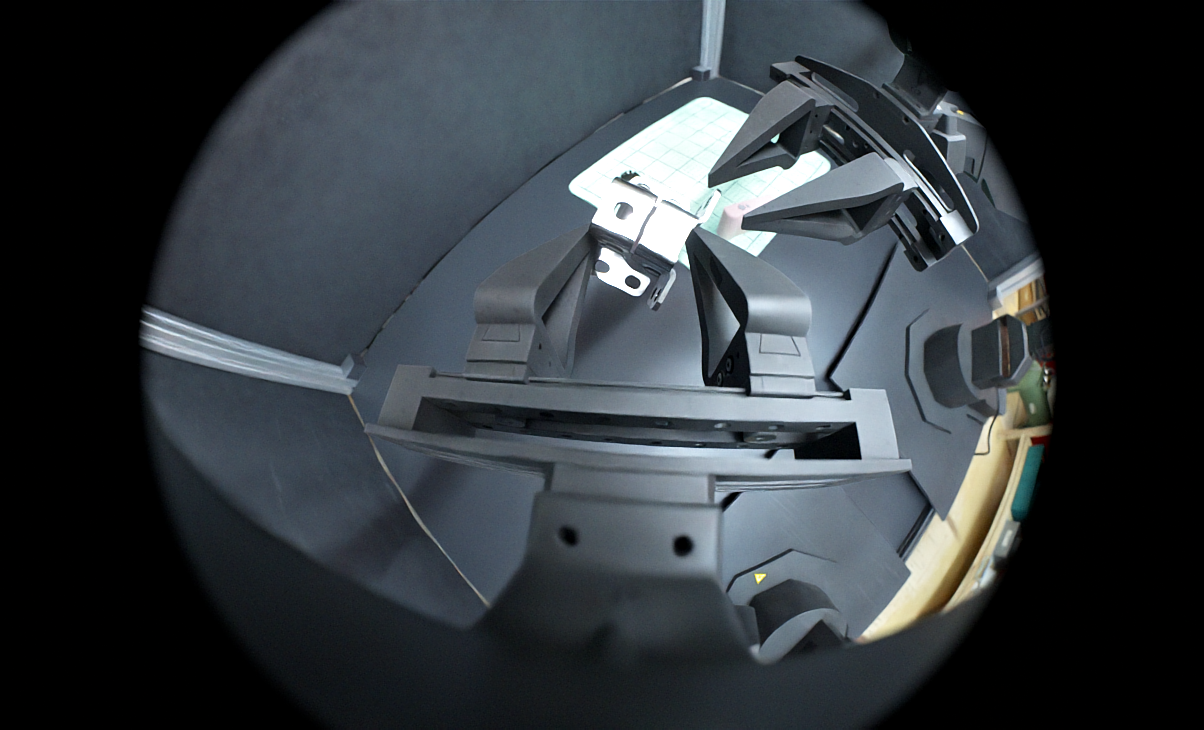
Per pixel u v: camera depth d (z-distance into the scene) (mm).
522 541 374
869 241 374
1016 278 188
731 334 103
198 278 144
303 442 306
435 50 204
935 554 796
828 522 288
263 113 105
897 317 319
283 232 234
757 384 65
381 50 159
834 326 362
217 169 95
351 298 400
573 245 99
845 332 357
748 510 313
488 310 78
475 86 289
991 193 57
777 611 229
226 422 189
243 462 191
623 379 399
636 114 514
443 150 346
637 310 416
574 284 117
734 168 118
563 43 301
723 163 112
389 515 363
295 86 114
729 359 81
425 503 409
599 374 406
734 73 484
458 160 378
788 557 282
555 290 89
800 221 107
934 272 313
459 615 305
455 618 295
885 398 58
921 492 278
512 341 77
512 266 87
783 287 69
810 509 297
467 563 378
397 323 490
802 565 275
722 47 431
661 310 410
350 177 268
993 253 242
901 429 289
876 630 782
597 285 434
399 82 214
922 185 67
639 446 378
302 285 307
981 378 186
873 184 73
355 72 159
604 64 381
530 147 454
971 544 699
